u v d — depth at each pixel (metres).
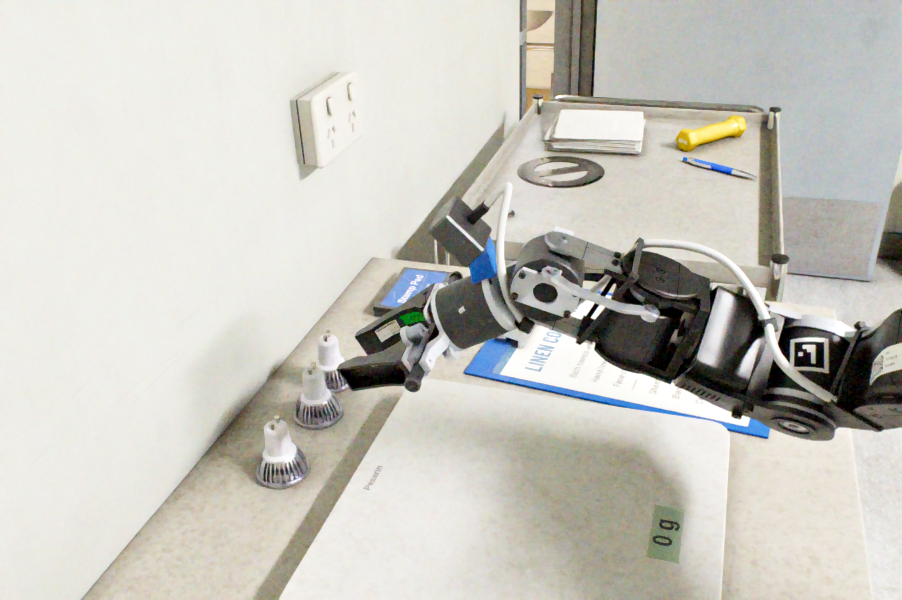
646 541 0.689
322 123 0.941
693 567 0.664
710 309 0.671
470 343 0.713
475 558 0.680
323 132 0.946
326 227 1.057
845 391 0.633
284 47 0.906
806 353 0.654
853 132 2.696
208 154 0.795
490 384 0.932
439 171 1.458
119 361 0.707
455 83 1.486
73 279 0.645
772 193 1.375
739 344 0.647
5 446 0.600
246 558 0.726
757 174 1.447
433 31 1.346
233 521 0.765
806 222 2.876
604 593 0.645
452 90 1.474
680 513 0.714
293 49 0.925
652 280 0.650
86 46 0.629
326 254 1.066
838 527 0.733
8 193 0.576
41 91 0.593
